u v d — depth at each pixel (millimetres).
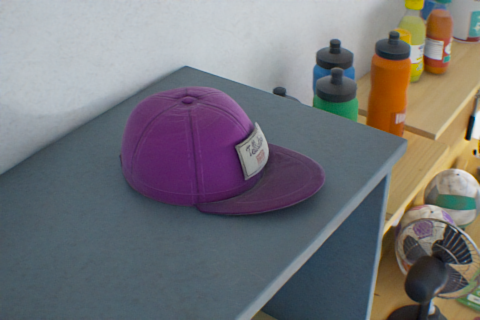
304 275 1015
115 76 882
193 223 678
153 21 907
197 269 621
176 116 699
